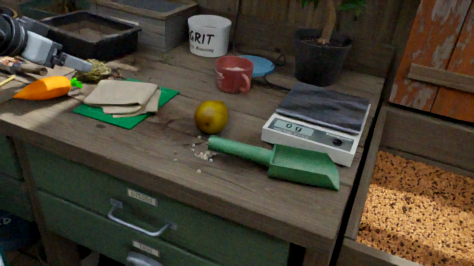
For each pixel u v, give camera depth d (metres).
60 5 1.184
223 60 0.895
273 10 1.103
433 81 0.931
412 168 1.005
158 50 1.052
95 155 0.646
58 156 0.725
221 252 0.670
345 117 0.725
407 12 0.969
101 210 0.755
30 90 0.730
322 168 0.652
